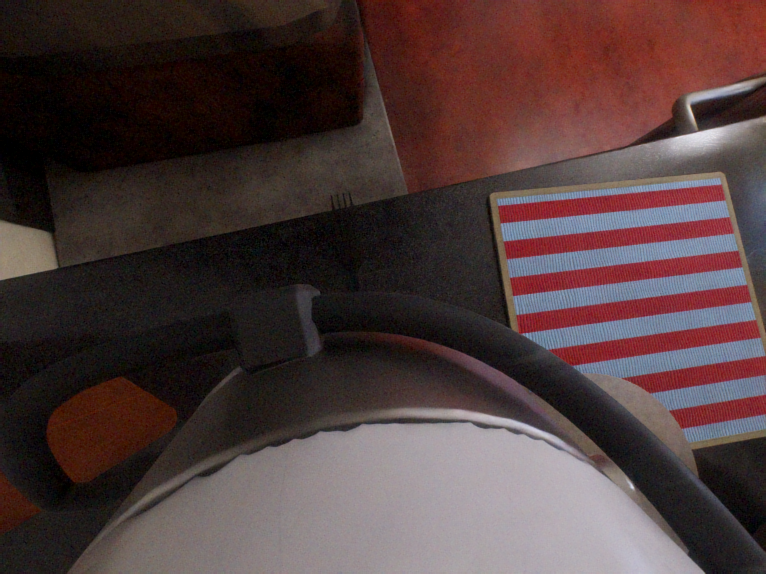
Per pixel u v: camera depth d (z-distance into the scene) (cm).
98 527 21.0
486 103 124.3
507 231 25.9
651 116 131.3
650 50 135.1
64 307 22.3
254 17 30.4
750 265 28.4
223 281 23.6
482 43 127.3
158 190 47.3
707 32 139.1
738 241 28.0
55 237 45.1
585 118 128.0
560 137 125.8
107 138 40.0
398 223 25.5
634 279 26.6
